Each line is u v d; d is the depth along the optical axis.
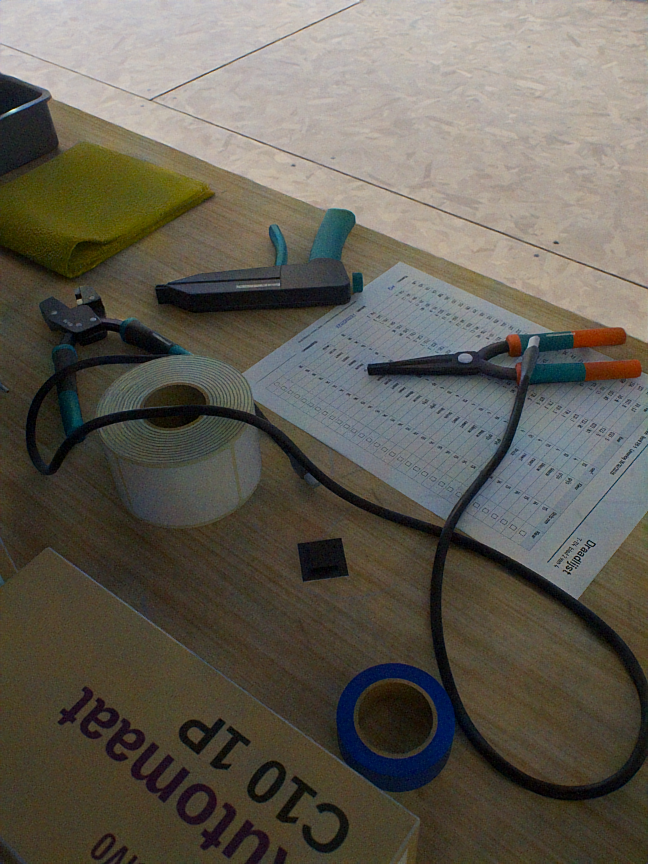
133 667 0.370
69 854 0.315
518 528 0.520
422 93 1.492
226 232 0.778
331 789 0.329
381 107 1.457
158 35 1.740
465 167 1.295
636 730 0.426
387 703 0.442
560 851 0.387
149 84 1.563
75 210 0.799
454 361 0.620
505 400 0.603
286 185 1.275
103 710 0.356
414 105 1.458
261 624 0.479
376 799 0.325
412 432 0.583
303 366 0.638
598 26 1.688
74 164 0.859
